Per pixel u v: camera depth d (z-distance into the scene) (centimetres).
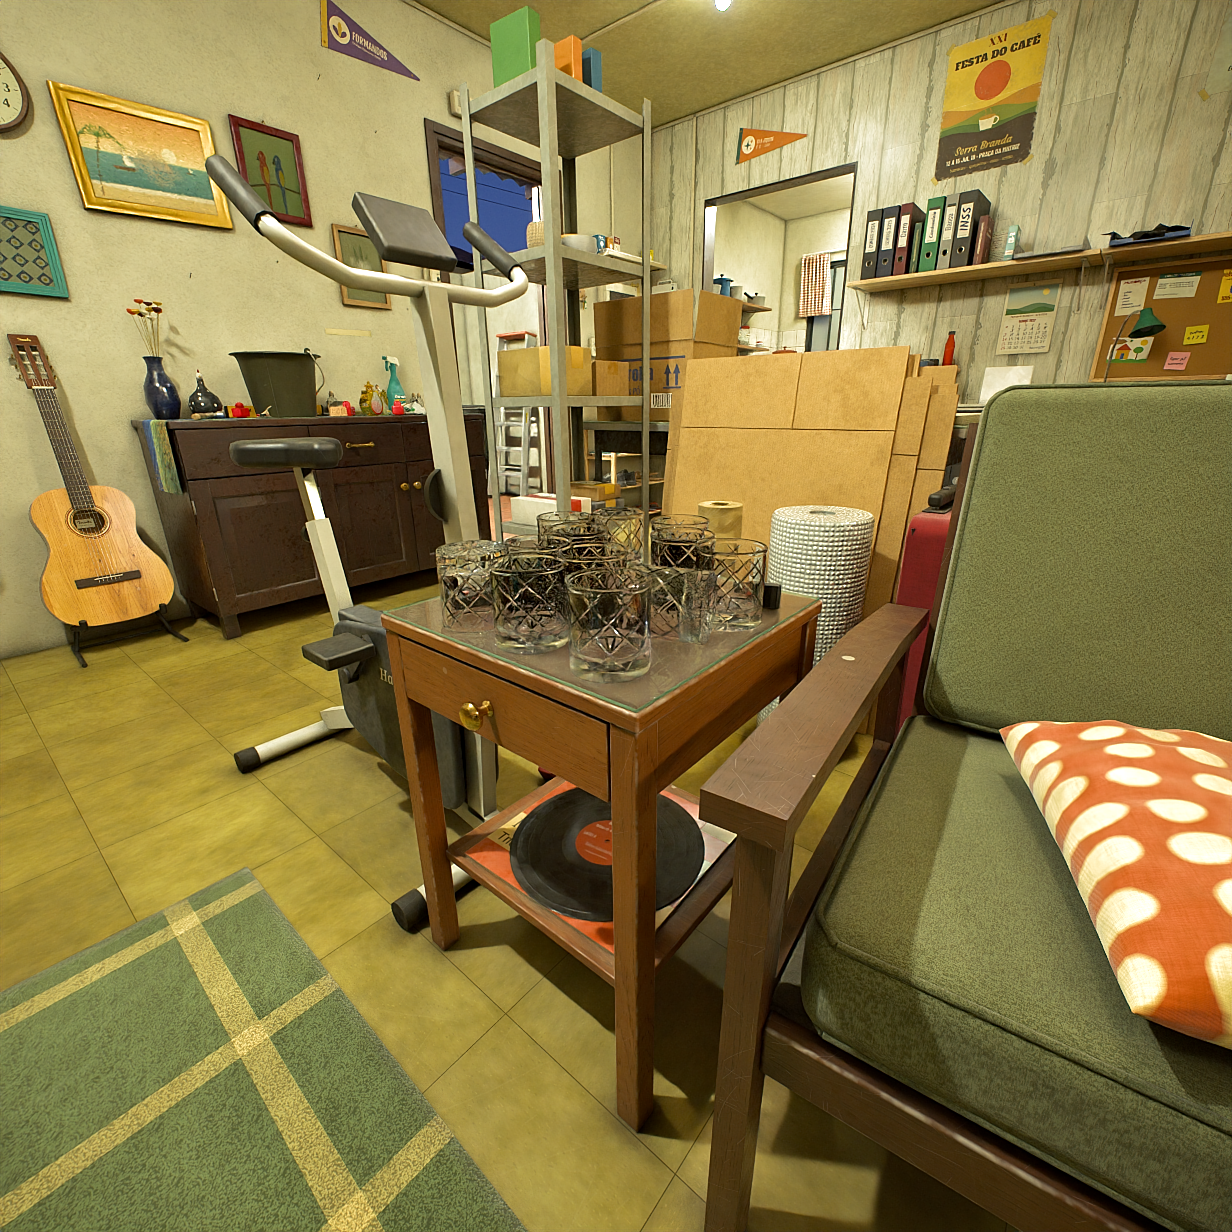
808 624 81.4
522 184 480.5
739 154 369.6
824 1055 50.0
